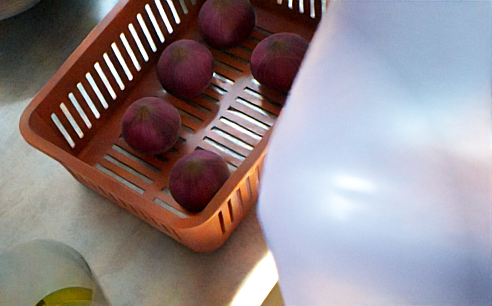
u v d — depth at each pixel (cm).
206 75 106.1
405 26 11.9
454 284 11.2
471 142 11.0
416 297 11.7
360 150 11.4
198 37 113.2
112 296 101.3
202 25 108.2
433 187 11.0
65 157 97.4
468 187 10.8
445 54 11.6
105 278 102.5
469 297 11.2
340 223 11.5
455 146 11.0
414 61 11.7
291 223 12.0
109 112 110.7
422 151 11.1
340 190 11.4
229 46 108.4
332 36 12.6
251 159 90.9
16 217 109.5
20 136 114.7
